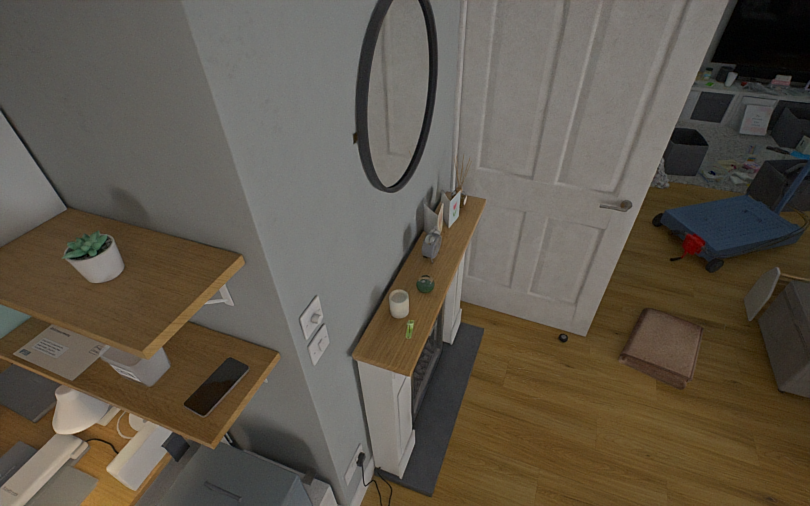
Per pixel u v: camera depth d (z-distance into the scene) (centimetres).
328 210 105.2
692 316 279.1
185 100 65.9
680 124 497.2
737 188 392.0
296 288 99.2
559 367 250.3
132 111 71.8
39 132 85.3
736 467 207.0
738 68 481.1
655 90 167.8
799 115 456.4
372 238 137.3
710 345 261.6
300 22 78.4
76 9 62.1
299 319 103.4
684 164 401.3
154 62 63.3
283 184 85.1
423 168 172.4
